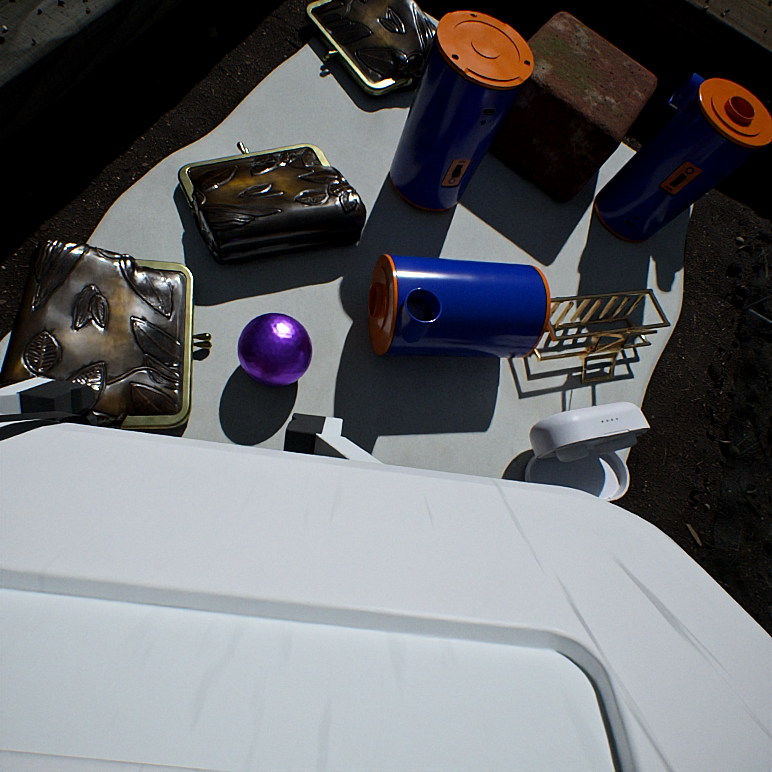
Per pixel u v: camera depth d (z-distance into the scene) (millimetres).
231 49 344
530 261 337
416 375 285
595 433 243
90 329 225
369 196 324
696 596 53
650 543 64
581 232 359
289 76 344
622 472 288
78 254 230
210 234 255
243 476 66
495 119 259
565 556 58
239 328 269
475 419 284
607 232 365
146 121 306
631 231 355
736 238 401
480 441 280
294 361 233
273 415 257
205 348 256
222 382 257
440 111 257
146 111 308
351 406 269
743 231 408
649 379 325
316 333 280
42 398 108
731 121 278
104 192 282
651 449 309
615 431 247
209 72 332
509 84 240
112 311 233
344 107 347
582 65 321
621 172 345
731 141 277
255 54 348
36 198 270
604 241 361
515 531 62
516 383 300
